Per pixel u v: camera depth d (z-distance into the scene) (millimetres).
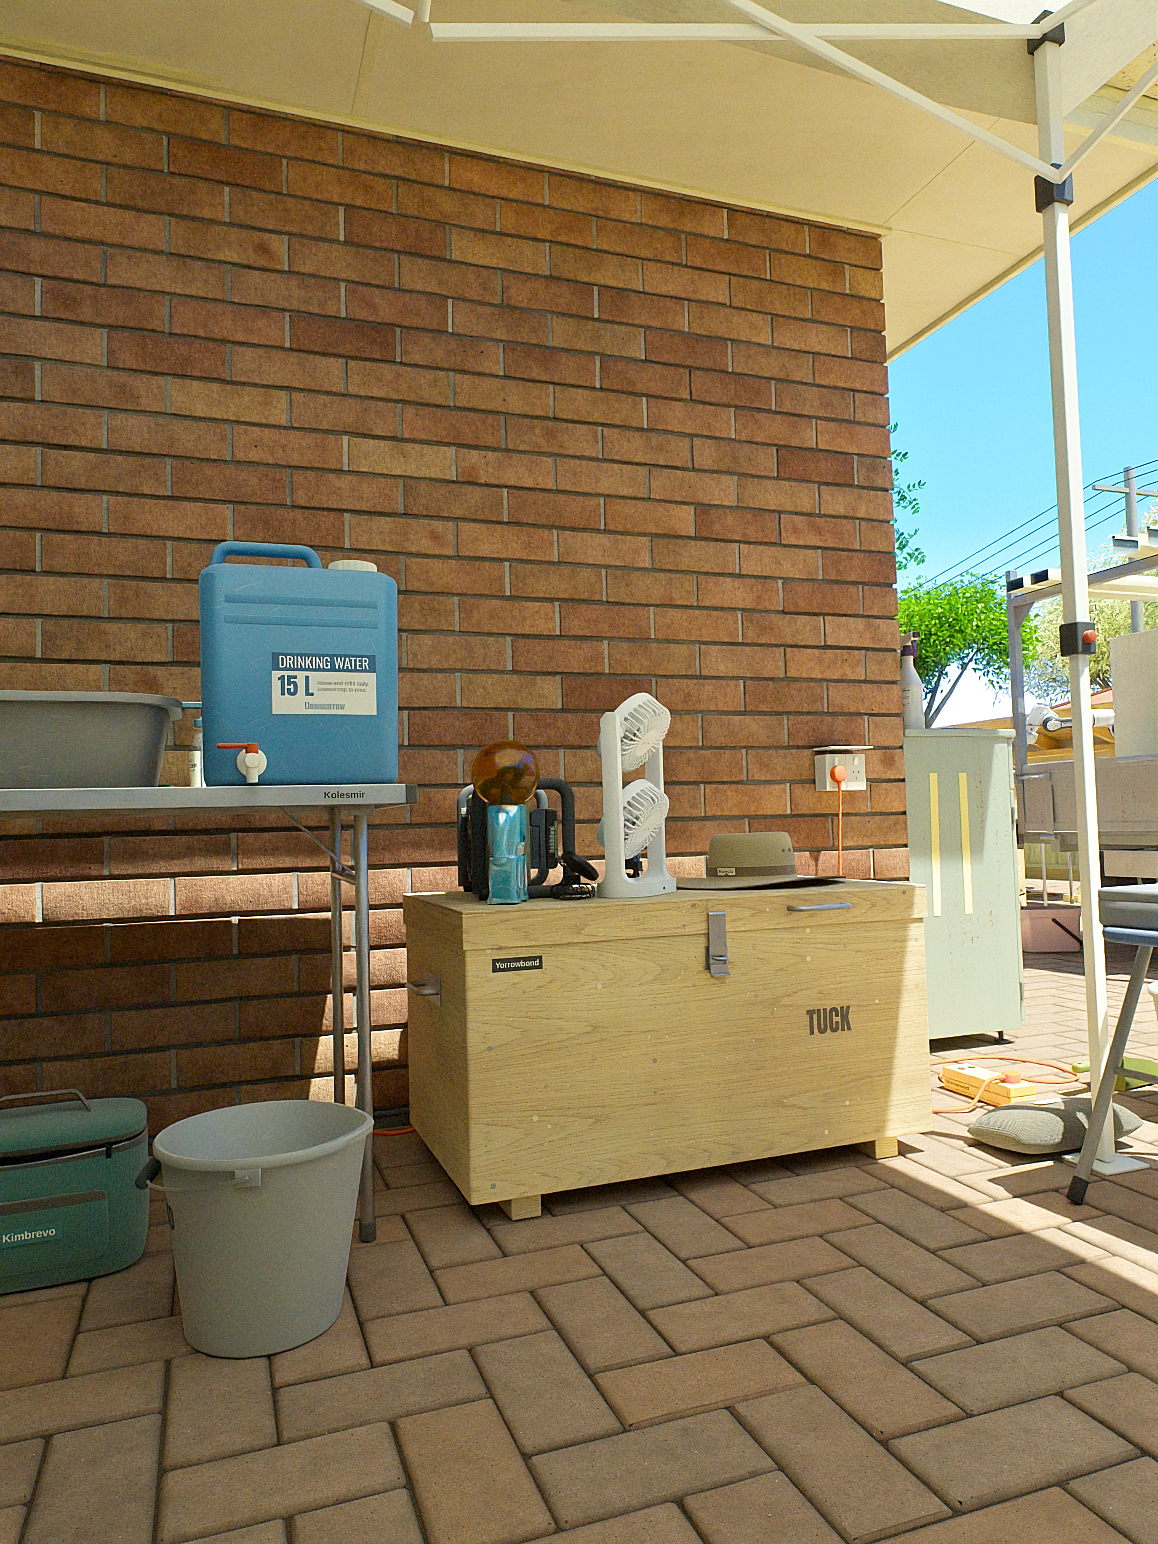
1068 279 1866
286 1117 1440
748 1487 955
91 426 2024
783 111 2250
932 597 30824
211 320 2115
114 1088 1972
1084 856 1821
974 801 2739
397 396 2239
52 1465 1021
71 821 1973
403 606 2219
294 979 2102
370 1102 1560
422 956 1898
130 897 2003
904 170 2468
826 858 2547
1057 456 1865
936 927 2674
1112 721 6166
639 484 2428
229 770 1442
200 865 2049
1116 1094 2237
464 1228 1590
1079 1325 1238
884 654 2642
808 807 2538
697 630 2462
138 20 1949
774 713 2531
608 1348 1215
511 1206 1614
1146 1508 913
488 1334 1257
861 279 2686
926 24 1784
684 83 2156
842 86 2178
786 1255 1461
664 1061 1701
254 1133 1428
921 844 2672
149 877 2024
